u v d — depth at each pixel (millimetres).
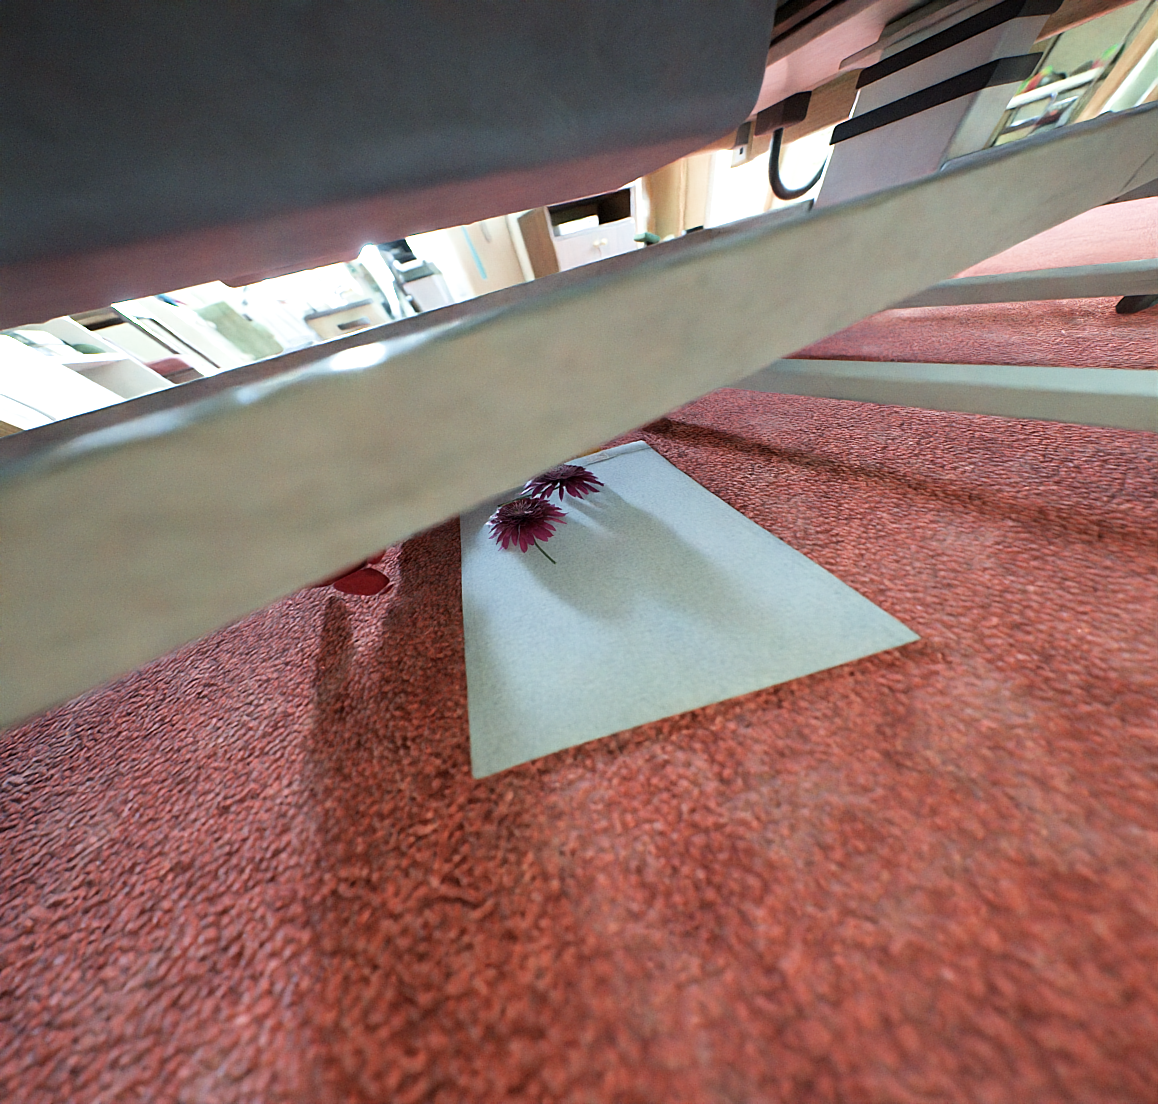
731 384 295
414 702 204
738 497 285
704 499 287
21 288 132
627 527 277
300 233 164
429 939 127
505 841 144
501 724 179
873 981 100
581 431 94
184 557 60
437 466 76
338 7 109
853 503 250
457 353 61
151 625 66
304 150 125
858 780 134
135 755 220
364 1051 110
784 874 119
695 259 75
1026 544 194
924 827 120
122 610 61
